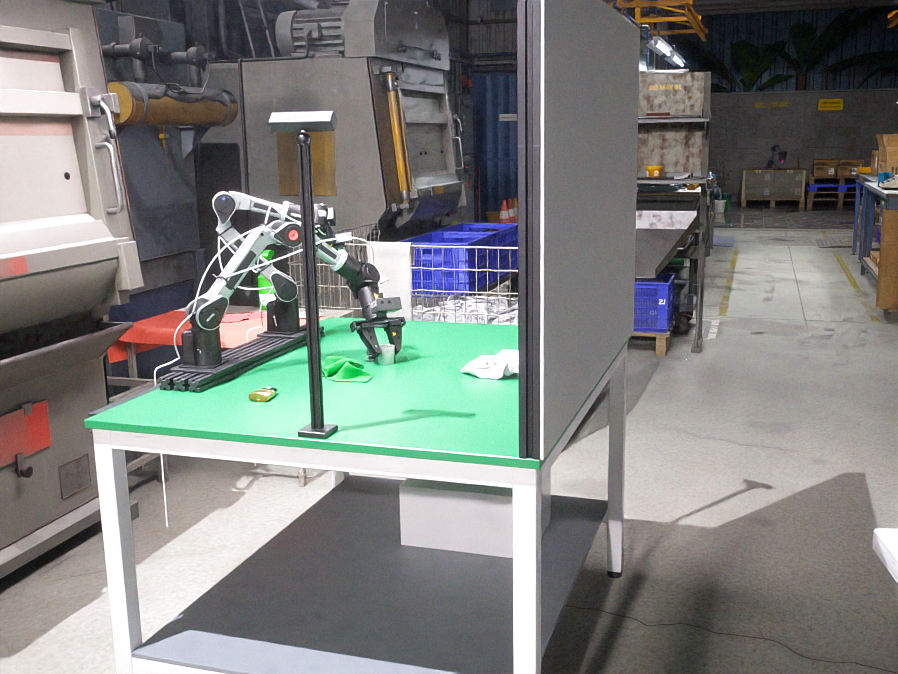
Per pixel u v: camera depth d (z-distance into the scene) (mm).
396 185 5478
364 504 2937
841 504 3482
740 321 6870
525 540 1759
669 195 8058
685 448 4129
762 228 13425
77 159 2925
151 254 4510
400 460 1806
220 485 3783
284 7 8837
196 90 4375
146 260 4473
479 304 4554
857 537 3197
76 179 2916
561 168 1735
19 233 2613
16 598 2871
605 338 2317
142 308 4492
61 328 3068
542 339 1661
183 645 2133
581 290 1982
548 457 1823
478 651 2087
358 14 5179
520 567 1774
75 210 2903
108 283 2953
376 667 2031
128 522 2079
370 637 2154
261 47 8484
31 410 2975
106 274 2912
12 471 2929
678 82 5946
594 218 2090
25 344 2937
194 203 4834
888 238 6785
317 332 1842
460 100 12465
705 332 6516
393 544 2644
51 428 3084
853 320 6838
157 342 3792
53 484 3105
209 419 1991
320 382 1862
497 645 2110
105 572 3034
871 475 3768
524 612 1790
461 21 13639
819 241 11671
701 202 6018
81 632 2665
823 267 9507
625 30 2389
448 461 1775
